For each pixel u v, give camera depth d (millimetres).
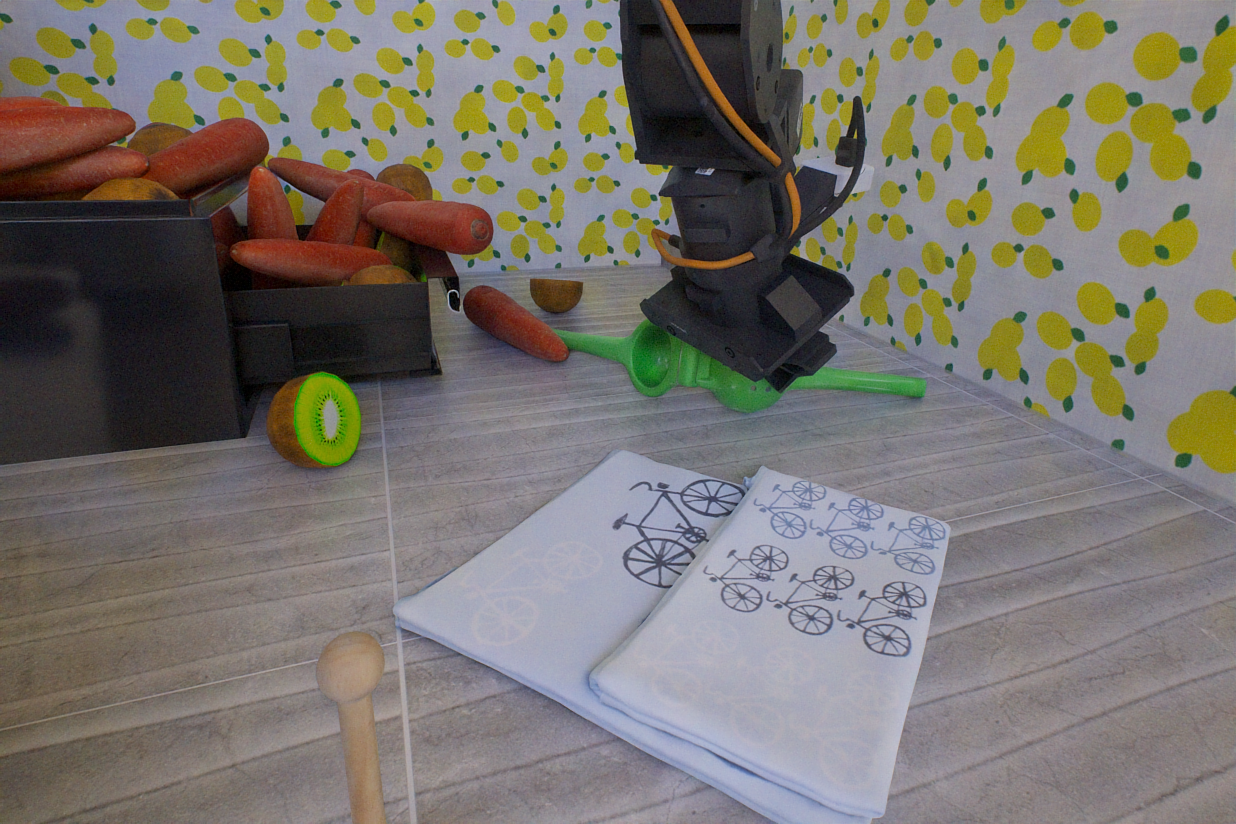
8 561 328
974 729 256
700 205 390
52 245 387
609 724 245
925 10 601
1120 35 450
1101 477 442
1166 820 225
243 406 454
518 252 917
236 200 489
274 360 467
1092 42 468
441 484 407
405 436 464
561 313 749
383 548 347
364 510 379
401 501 389
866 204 693
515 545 332
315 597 312
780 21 356
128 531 354
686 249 427
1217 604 328
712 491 393
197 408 438
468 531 364
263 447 442
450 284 504
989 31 542
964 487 424
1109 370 476
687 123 399
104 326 408
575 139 898
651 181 952
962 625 309
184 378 431
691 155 375
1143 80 439
